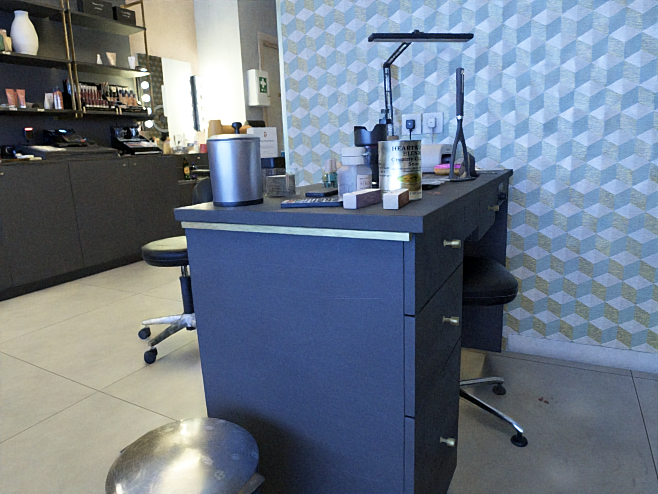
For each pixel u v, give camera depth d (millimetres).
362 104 1909
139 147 3803
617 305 1589
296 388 815
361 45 1856
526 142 1629
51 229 3019
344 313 730
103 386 1677
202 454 694
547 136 1591
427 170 1560
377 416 740
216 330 886
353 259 701
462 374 1655
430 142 1802
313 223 709
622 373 1585
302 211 725
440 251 785
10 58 2941
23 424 1434
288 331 795
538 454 1196
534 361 1720
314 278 744
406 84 1800
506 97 1630
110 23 3533
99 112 3468
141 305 2610
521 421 1348
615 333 1611
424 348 730
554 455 1187
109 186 3403
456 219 888
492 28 1603
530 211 1672
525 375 1619
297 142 2105
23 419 1464
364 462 774
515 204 1693
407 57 1775
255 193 852
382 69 1835
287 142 2130
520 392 1509
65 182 3087
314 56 1970
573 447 1213
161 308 2544
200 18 4633
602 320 1624
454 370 970
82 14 3272
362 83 1889
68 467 1222
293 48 2012
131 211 3597
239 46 4469
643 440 1215
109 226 3425
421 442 757
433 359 791
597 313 1628
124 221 3544
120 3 3850
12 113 3042
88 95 3470
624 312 1582
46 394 1626
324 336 759
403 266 663
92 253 3309
